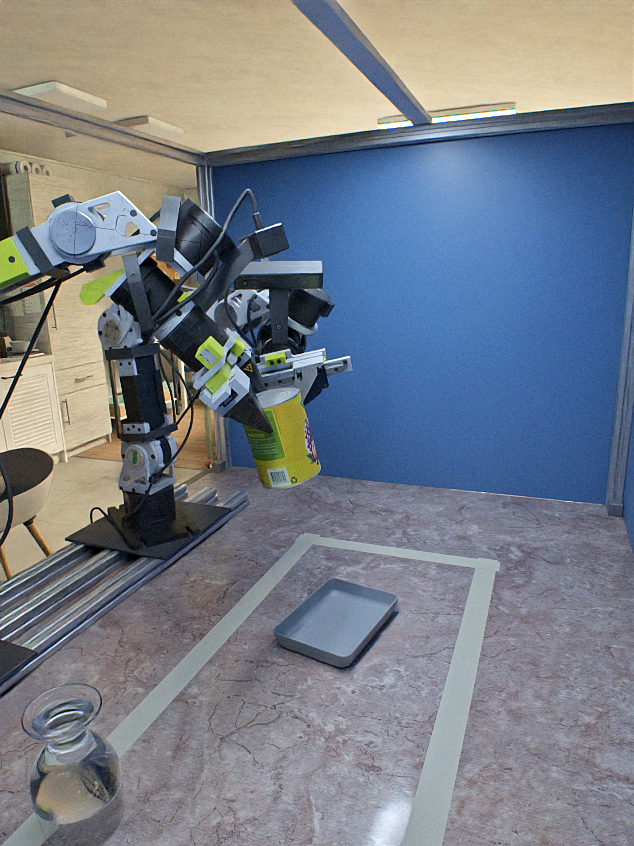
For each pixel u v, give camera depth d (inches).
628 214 41.86
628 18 91.52
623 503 45.41
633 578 36.12
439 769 22.57
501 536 42.76
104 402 187.36
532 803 20.84
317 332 53.68
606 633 30.72
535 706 25.72
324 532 44.53
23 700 27.05
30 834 20.11
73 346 172.87
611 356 44.72
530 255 45.15
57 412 167.07
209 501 50.35
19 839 19.91
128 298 23.06
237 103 134.82
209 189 53.31
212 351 22.56
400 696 26.76
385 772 22.55
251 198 23.37
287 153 49.33
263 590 36.46
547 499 49.34
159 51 101.58
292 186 51.10
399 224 48.41
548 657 29.03
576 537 42.09
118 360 39.63
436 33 97.68
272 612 34.01
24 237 21.50
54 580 38.35
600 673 27.64
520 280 45.90
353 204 49.45
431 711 25.73
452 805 20.95
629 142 40.68
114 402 192.23
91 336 179.76
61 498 142.51
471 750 23.45
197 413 229.73
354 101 136.34
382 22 92.87
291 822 20.51
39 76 110.39
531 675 27.77
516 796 21.18
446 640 30.80
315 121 153.28
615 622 31.65
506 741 23.82
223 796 21.68
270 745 24.12
